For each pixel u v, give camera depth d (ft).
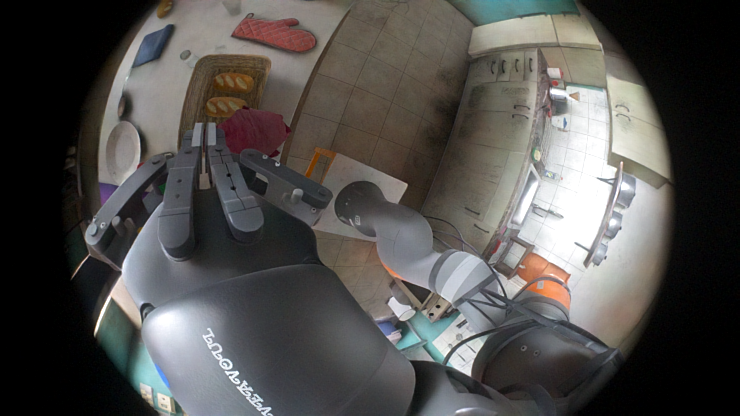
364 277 6.405
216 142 0.274
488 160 4.005
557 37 1.333
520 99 3.072
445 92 4.701
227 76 0.955
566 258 2.933
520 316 0.517
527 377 0.204
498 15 2.571
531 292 0.684
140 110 0.649
